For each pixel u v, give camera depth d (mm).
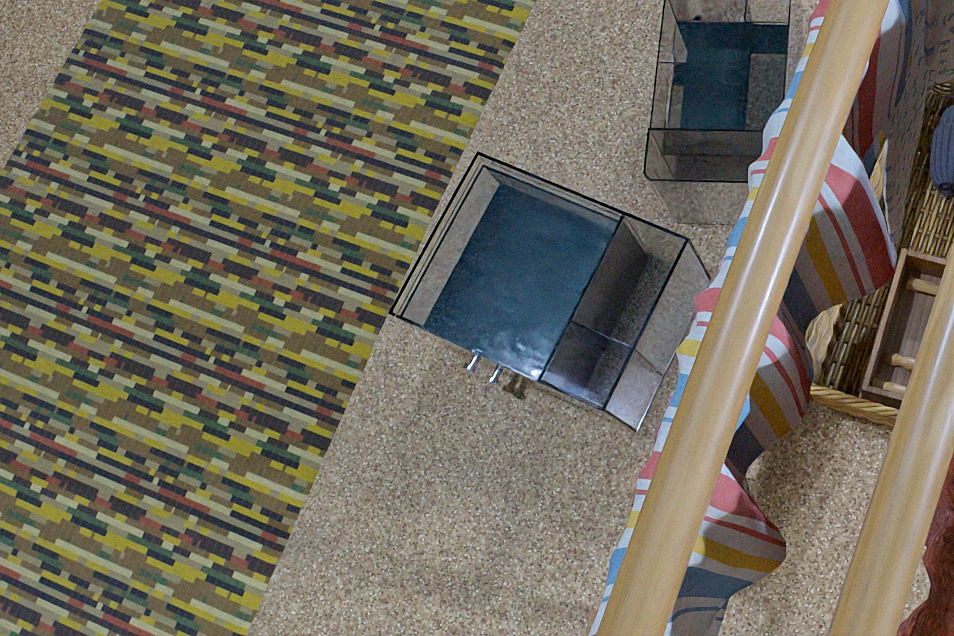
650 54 1296
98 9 1317
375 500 1164
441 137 1266
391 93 1281
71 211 1247
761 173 415
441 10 1309
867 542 247
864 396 1159
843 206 436
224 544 1148
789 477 1170
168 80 1289
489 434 1182
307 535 1155
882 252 507
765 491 1166
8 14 1322
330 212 1244
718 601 501
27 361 1200
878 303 1211
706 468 251
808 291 509
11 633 1122
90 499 1160
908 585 248
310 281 1223
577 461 1175
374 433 1183
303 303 1216
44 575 1139
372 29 1303
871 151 691
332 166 1258
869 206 459
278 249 1233
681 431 252
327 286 1221
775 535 490
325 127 1271
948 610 364
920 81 810
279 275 1225
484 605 1137
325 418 1183
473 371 1088
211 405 1187
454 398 1193
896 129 752
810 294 514
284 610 1135
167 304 1217
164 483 1164
